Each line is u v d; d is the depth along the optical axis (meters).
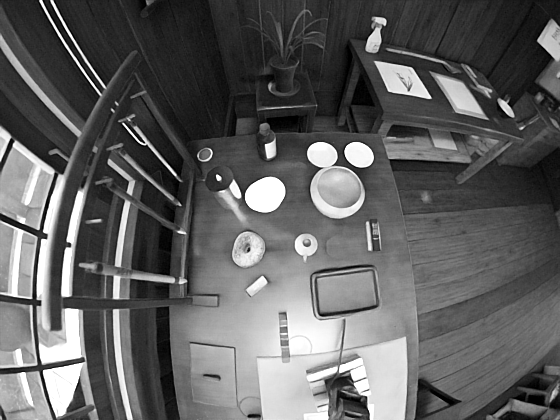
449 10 0.729
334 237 0.600
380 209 0.631
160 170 0.587
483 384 0.916
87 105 0.254
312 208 0.631
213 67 1.034
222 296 0.539
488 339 1.068
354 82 1.291
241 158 0.690
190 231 0.602
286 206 0.632
